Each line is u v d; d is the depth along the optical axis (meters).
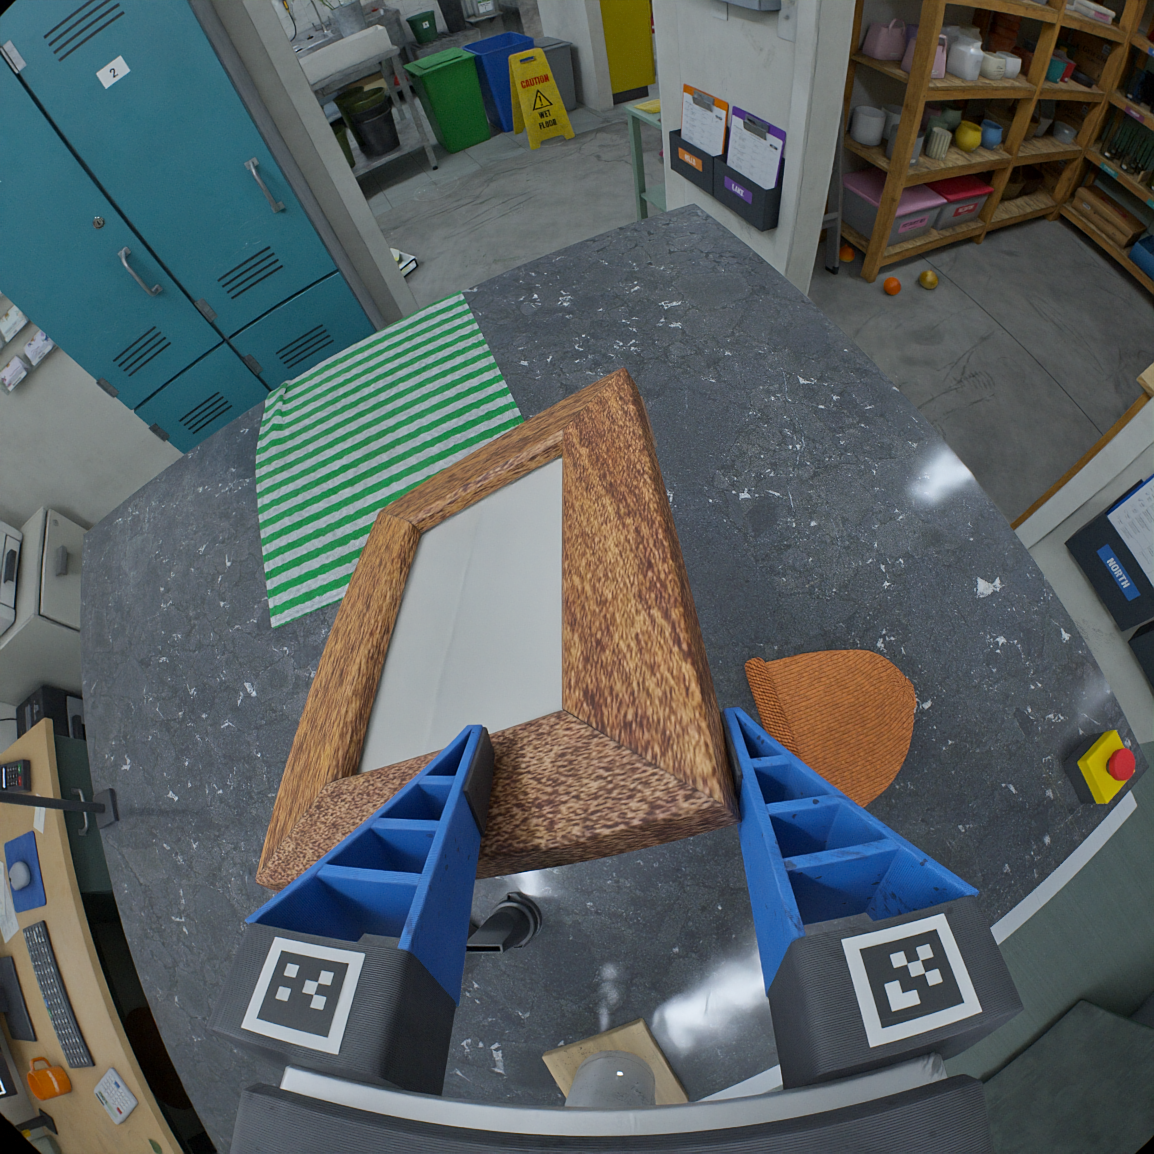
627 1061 0.434
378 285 1.500
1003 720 0.545
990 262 1.982
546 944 0.531
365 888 0.086
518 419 0.804
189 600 0.778
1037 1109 0.604
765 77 1.006
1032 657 0.566
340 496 0.800
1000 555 0.624
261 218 0.802
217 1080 0.462
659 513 0.167
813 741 0.573
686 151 1.427
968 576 0.621
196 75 0.510
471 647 0.191
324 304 1.041
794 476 0.711
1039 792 0.501
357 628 0.224
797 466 0.716
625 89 2.859
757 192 1.274
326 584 0.743
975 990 0.050
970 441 1.638
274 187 0.766
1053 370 1.707
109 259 0.671
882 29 1.127
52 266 0.599
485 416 0.816
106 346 0.798
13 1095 0.393
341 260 1.099
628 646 0.137
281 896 0.079
